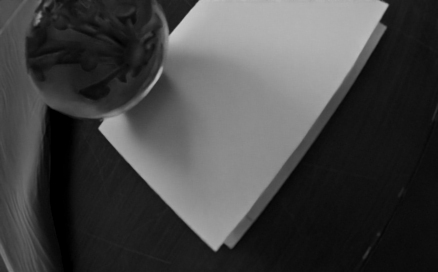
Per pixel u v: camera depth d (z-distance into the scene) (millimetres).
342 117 159
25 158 203
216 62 176
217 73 174
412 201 363
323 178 155
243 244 159
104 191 187
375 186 147
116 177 187
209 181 154
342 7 155
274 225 157
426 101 147
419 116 147
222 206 146
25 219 185
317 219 151
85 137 200
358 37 145
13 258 194
